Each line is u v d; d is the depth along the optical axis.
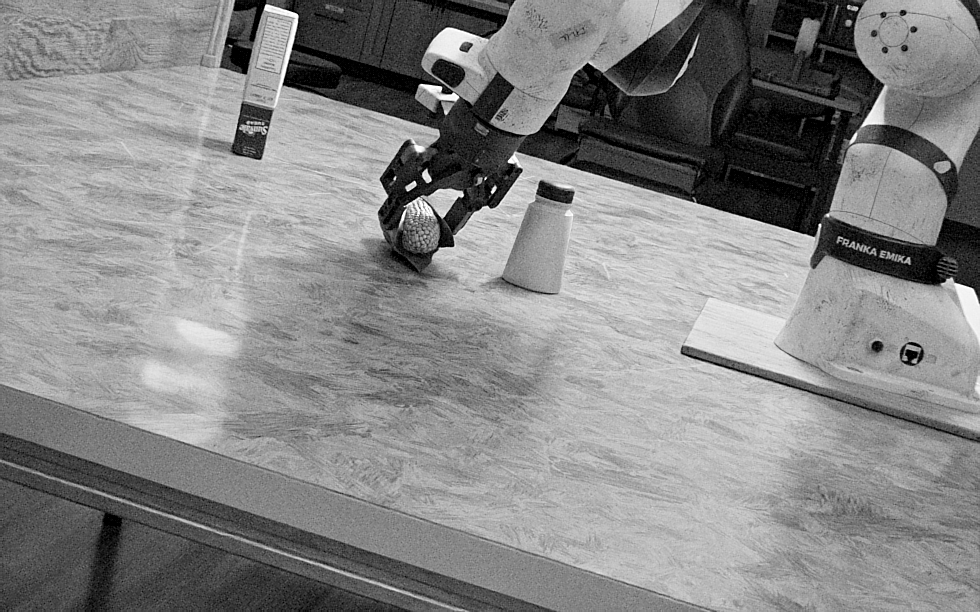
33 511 3.172
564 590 1.126
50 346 1.285
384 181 1.853
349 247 1.899
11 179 1.792
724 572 1.185
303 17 11.246
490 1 8.907
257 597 3.063
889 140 1.859
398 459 1.240
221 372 1.332
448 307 1.743
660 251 2.405
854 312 1.856
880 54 1.778
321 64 6.328
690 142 7.119
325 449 1.220
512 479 1.263
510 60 1.761
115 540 3.142
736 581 1.174
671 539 1.224
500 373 1.545
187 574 3.080
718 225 2.797
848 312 1.854
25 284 1.427
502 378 1.530
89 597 2.888
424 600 1.154
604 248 2.312
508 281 1.936
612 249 2.321
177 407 1.225
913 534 1.389
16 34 2.361
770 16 11.299
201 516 1.182
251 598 3.052
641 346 1.797
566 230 1.930
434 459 1.261
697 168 6.628
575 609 1.126
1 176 1.794
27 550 3.003
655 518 1.260
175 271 1.598
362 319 1.605
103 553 3.074
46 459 1.189
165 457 1.162
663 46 1.803
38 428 1.176
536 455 1.335
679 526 1.257
